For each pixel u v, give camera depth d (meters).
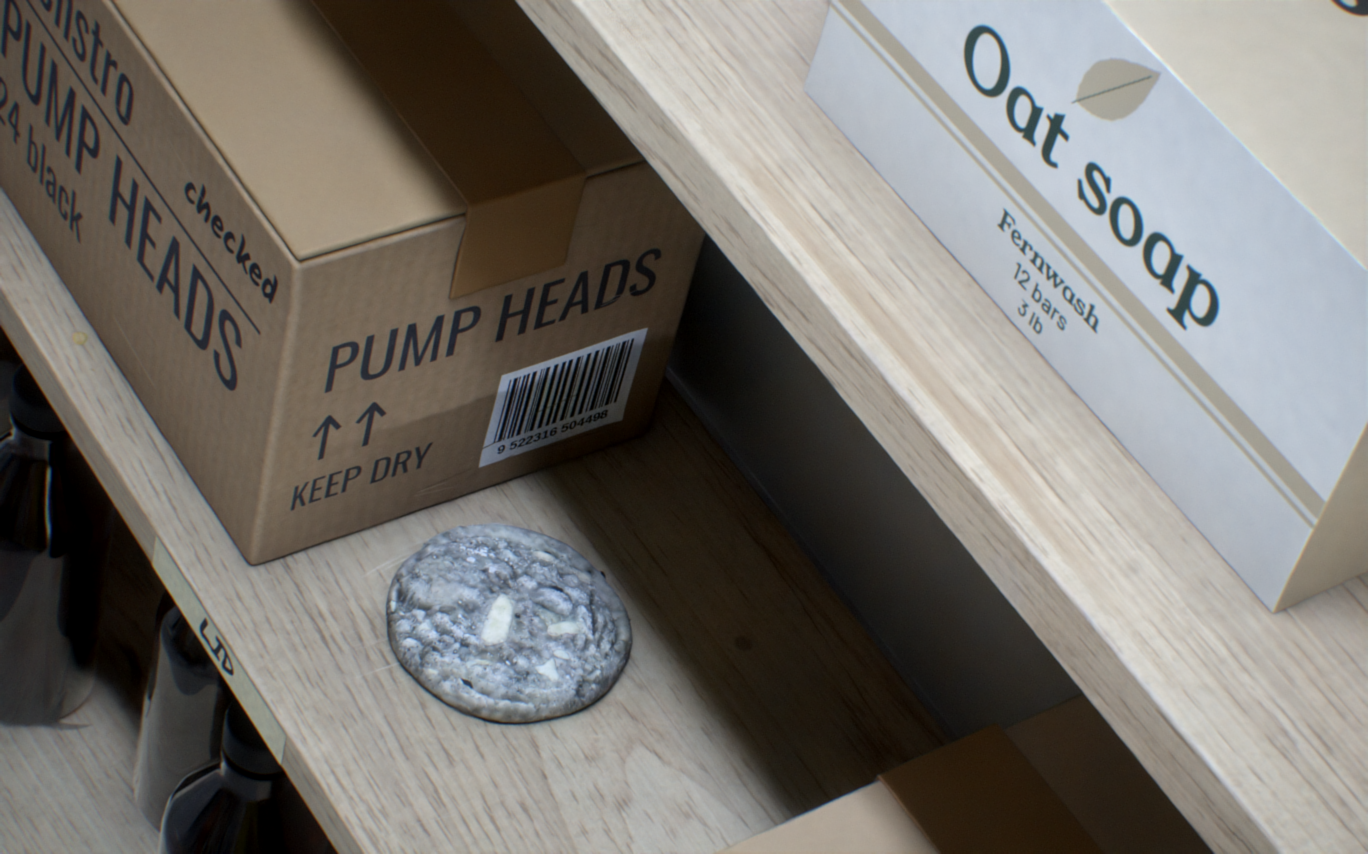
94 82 1.188
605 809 1.157
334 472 1.185
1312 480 0.727
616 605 1.211
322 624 1.187
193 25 1.151
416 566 1.203
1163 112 0.732
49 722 1.629
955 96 0.793
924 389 0.779
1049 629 0.754
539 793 1.156
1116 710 0.741
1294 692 0.737
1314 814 0.713
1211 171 0.725
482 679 1.166
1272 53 0.738
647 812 1.159
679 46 0.847
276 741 1.161
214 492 1.204
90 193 1.219
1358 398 0.707
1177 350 0.752
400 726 1.163
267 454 1.155
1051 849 0.990
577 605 1.200
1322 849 0.707
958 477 0.767
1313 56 0.740
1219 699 0.731
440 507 1.237
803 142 0.831
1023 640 1.179
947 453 0.768
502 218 1.130
